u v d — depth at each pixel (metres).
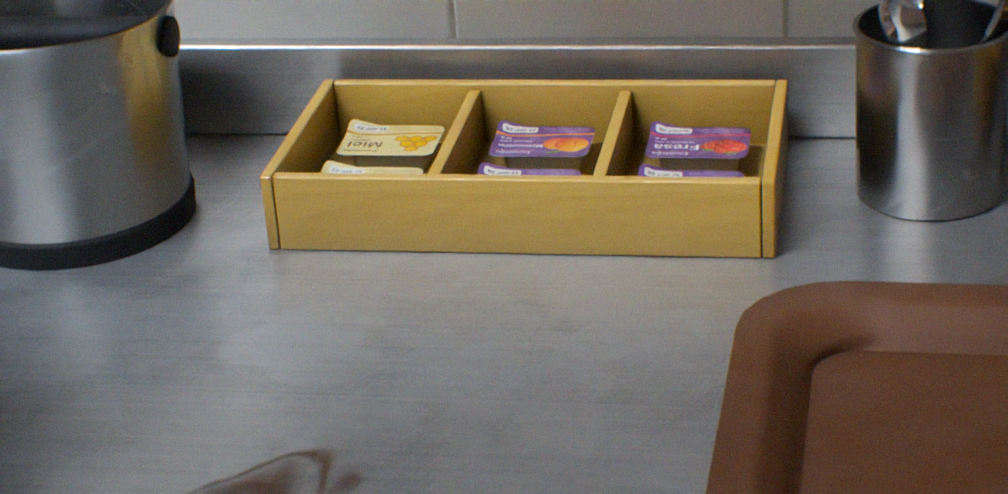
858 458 0.886
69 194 1.099
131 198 1.117
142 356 1.021
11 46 1.123
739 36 1.210
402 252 1.108
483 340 1.011
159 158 1.125
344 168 1.159
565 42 1.215
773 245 1.067
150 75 1.102
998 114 1.083
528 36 1.233
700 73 1.203
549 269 1.077
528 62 1.219
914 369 0.952
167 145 1.130
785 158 1.163
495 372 0.982
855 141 1.126
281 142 1.261
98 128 1.088
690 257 1.079
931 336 0.966
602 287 1.055
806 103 1.200
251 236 1.140
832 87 1.193
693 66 1.202
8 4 1.183
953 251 1.065
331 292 1.071
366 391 0.974
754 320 0.965
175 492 0.904
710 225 1.068
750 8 1.201
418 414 0.951
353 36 1.254
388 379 0.983
